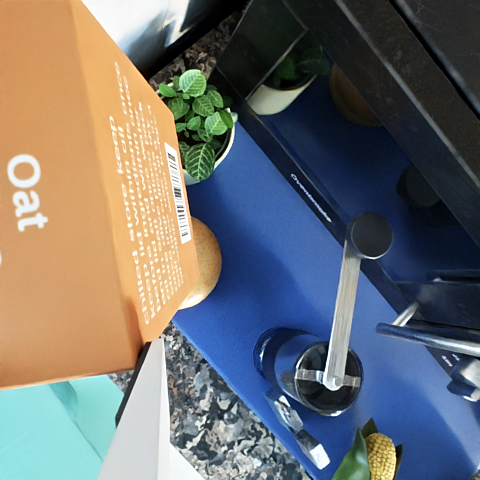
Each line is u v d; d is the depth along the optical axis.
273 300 0.563
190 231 0.282
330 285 0.579
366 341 0.586
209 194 0.551
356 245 0.408
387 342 0.592
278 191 0.569
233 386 0.547
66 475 0.653
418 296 0.503
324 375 0.434
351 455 0.544
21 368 0.128
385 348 0.591
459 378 0.506
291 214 0.571
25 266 0.127
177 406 0.536
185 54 0.553
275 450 0.558
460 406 0.611
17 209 0.126
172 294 0.193
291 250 0.570
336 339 0.432
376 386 0.587
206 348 0.542
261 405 0.553
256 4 0.372
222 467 0.544
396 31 0.315
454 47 0.322
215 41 0.561
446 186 0.350
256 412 0.552
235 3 0.611
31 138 0.124
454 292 0.443
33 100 0.123
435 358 0.580
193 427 0.539
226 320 0.549
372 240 0.412
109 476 0.088
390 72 0.315
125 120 0.159
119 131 0.149
